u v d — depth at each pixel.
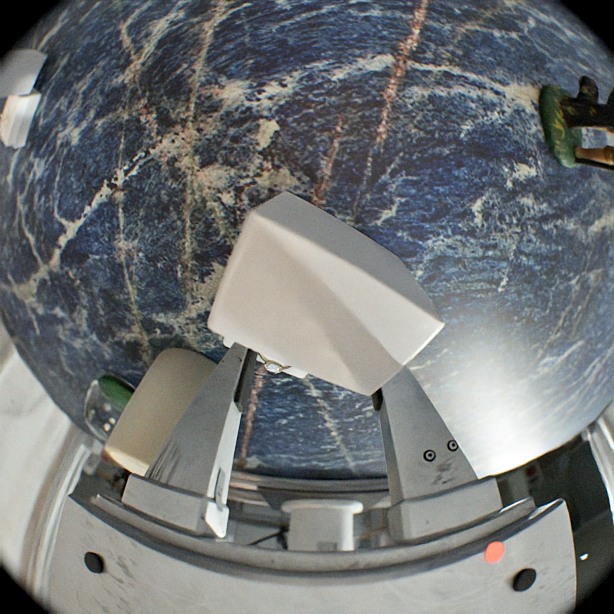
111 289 0.120
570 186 0.064
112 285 0.119
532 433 0.231
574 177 0.060
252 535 2.001
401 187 0.086
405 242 0.099
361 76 0.060
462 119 0.064
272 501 0.289
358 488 0.259
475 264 0.101
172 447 0.055
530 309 0.112
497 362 0.139
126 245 0.104
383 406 0.068
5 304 0.143
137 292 0.121
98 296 0.124
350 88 0.064
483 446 0.229
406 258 0.103
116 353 0.155
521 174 0.071
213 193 0.091
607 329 0.115
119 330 0.140
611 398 0.238
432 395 0.159
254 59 0.056
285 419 0.181
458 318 0.120
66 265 0.110
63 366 0.189
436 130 0.069
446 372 0.144
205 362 0.140
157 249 0.105
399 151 0.077
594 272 0.088
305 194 0.091
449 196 0.085
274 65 0.058
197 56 0.052
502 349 0.132
